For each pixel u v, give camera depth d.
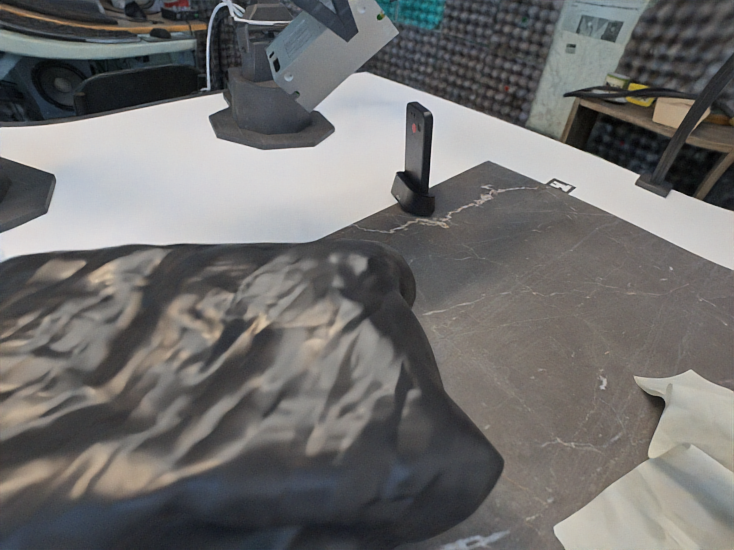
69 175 0.522
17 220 0.424
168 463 0.144
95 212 0.463
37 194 0.462
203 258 0.221
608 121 1.732
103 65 2.298
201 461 0.145
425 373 0.187
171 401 0.167
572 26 1.680
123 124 0.668
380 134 0.757
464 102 2.151
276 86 0.635
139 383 0.169
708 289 0.489
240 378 0.174
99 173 0.533
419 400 0.174
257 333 0.195
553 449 0.298
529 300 0.430
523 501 0.265
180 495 0.140
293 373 0.178
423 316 0.392
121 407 0.162
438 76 2.188
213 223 0.473
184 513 0.145
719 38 1.419
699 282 0.499
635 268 0.504
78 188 0.499
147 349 0.180
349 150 0.683
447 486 0.165
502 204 0.593
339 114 0.815
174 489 0.139
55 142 0.592
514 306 0.419
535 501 0.266
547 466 0.287
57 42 1.433
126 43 1.583
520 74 1.913
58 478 0.134
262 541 0.168
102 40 1.531
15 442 0.144
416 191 0.531
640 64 1.551
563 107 1.854
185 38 1.733
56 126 0.636
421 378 0.183
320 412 0.165
